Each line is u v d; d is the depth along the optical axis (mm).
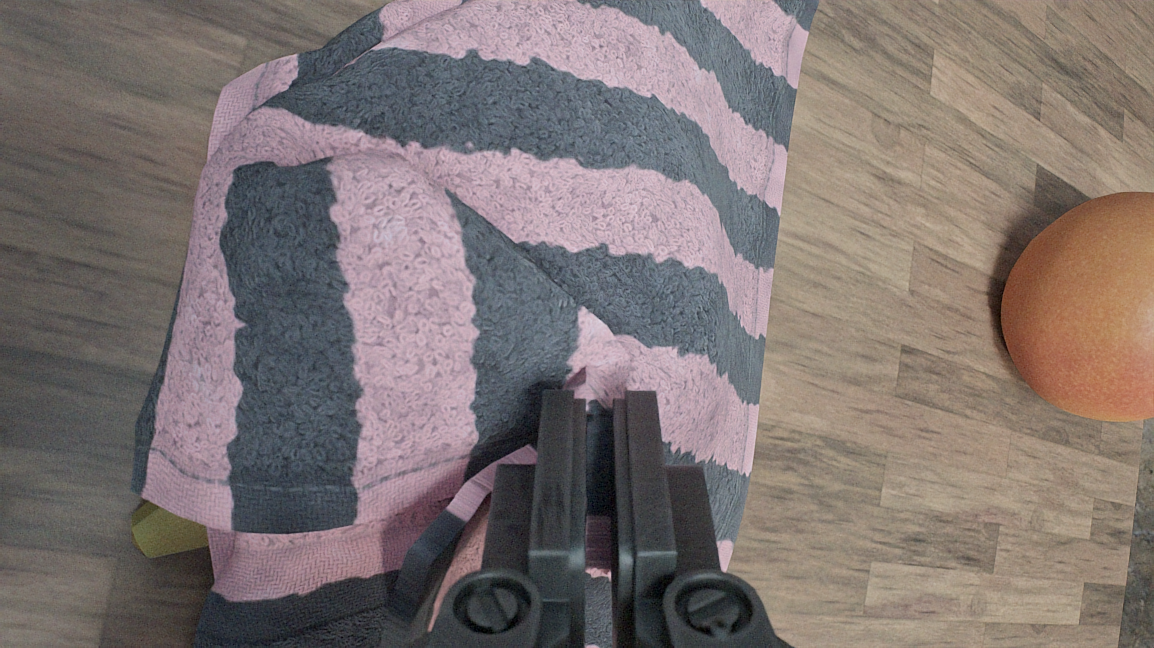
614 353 149
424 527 155
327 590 149
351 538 148
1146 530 361
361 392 135
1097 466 350
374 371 135
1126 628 358
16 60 151
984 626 303
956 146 301
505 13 172
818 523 257
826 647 258
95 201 158
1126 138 374
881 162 278
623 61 182
